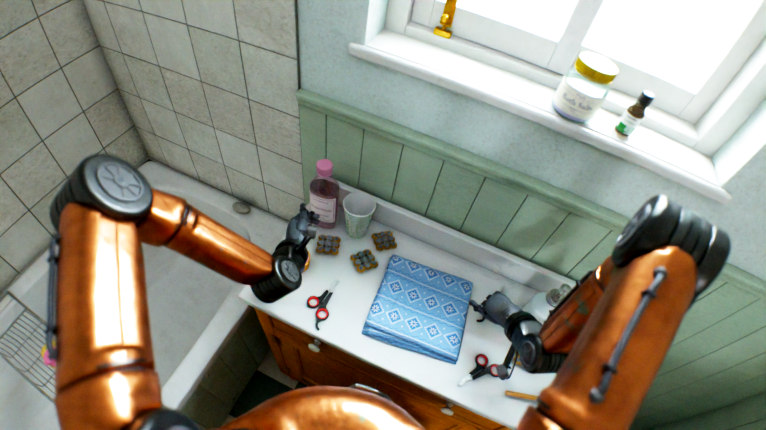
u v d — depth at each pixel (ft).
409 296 2.828
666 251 1.103
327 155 3.013
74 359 0.928
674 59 1.983
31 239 3.232
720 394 3.197
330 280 2.846
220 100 3.059
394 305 2.756
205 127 3.429
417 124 2.489
